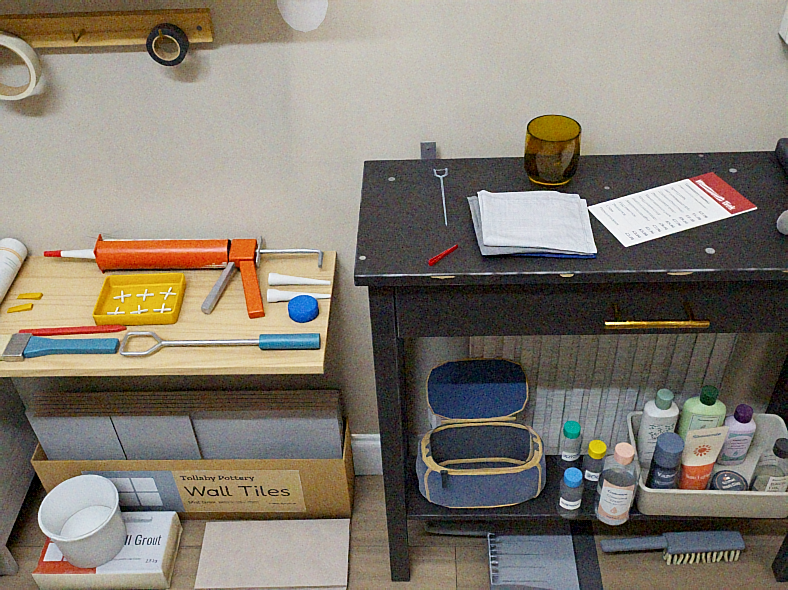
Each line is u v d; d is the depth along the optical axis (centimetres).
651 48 120.4
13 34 119.8
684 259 110.6
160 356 128.7
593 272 109.7
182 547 174.1
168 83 126.1
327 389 169.8
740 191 121.3
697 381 155.2
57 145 133.7
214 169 135.9
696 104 126.0
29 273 145.2
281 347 127.4
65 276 144.2
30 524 179.9
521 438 155.7
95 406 163.5
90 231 144.9
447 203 122.3
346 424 170.4
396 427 135.1
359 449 179.9
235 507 175.3
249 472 167.3
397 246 115.4
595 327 119.3
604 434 165.1
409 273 111.0
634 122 128.2
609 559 167.7
